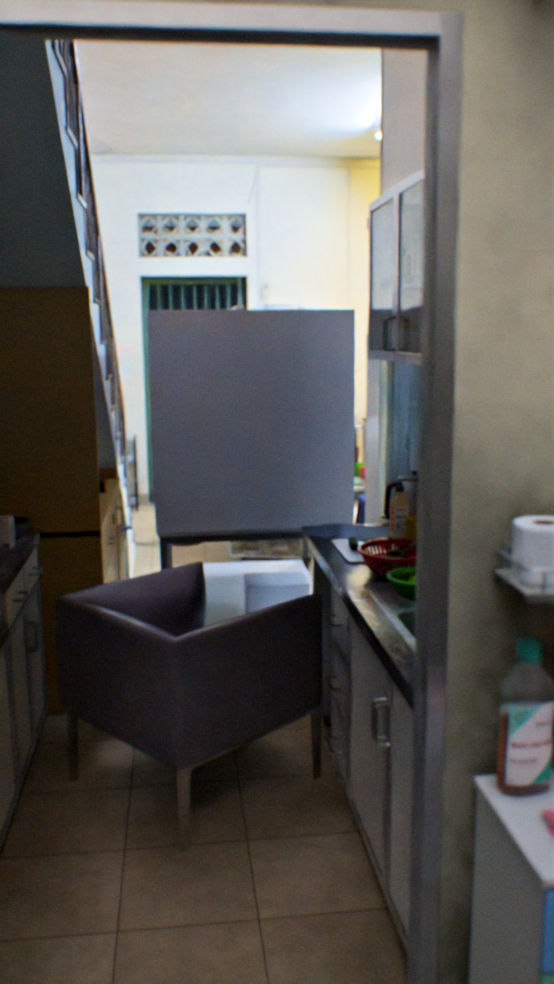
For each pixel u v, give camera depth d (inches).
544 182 57.00
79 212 129.63
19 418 139.94
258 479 152.83
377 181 322.30
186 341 147.05
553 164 56.85
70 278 135.35
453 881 65.90
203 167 313.96
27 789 125.13
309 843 111.20
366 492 219.81
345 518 155.95
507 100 55.74
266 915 97.37
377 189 322.83
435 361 58.32
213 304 427.80
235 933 94.45
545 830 56.75
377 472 192.93
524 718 59.58
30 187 117.46
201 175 314.38
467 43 54.79
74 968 89.31
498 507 60.78
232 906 98.97
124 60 203.69
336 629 121.05
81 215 132.45
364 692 103.53
